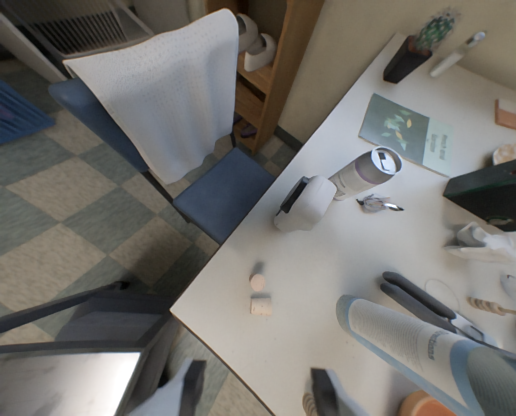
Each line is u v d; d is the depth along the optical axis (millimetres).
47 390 316
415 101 541
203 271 259
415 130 487
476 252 336
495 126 555
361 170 263
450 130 511
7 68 1091
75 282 810
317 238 320
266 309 238
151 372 600
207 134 455
